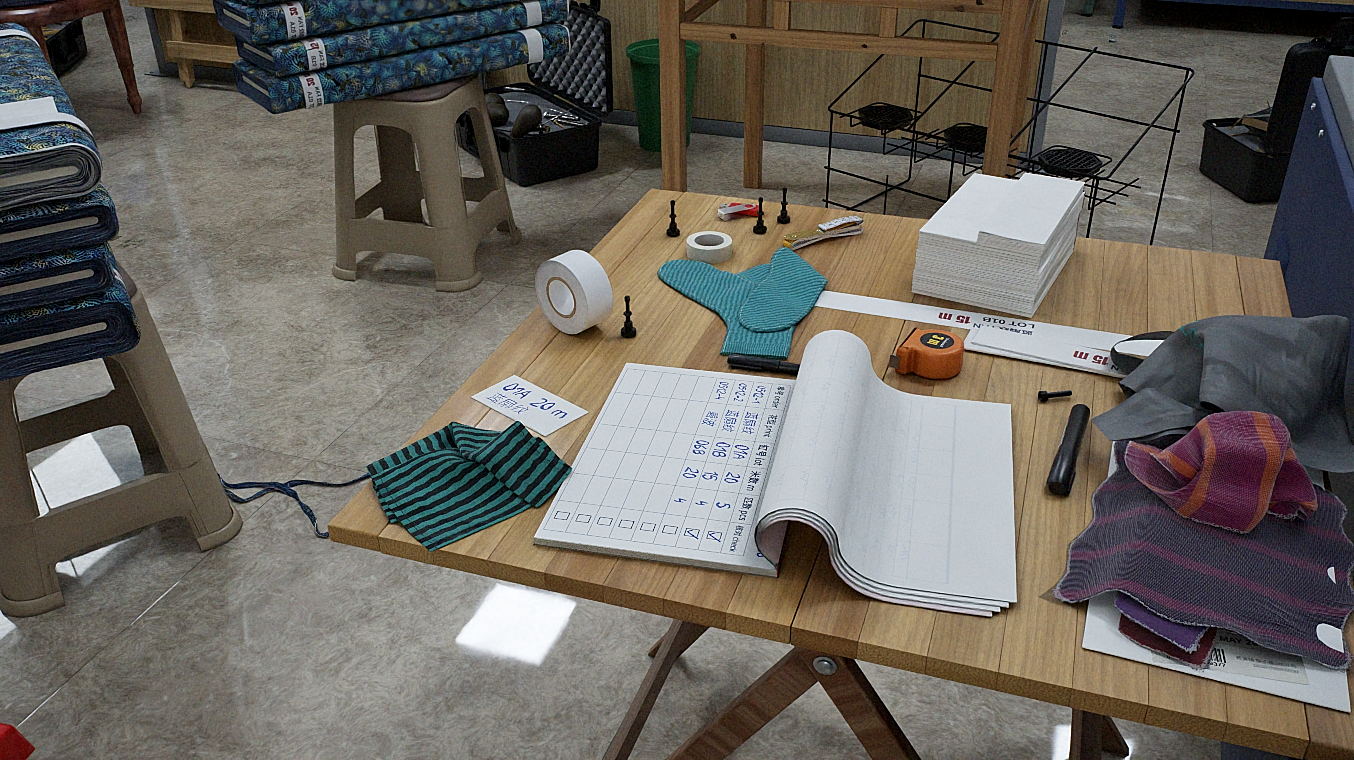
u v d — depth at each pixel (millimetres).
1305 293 1456
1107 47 4606
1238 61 4417
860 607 866
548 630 1808
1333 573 889
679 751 1234
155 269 2952
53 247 1526
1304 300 1454
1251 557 892
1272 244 1779
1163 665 808
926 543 921
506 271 2917
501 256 2993
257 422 2331
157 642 1796
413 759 1594
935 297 1298
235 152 3689
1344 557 904
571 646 1778
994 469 1006
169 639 1802
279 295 2817
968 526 938
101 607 1867
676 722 1645
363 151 3682
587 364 1181
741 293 1290
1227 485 915
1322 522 942
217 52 4156
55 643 1797
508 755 1598
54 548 1839
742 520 945
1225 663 809
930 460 1019
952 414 1083
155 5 4162
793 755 1592
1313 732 759
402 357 2549
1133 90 4125
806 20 3488
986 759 1582
